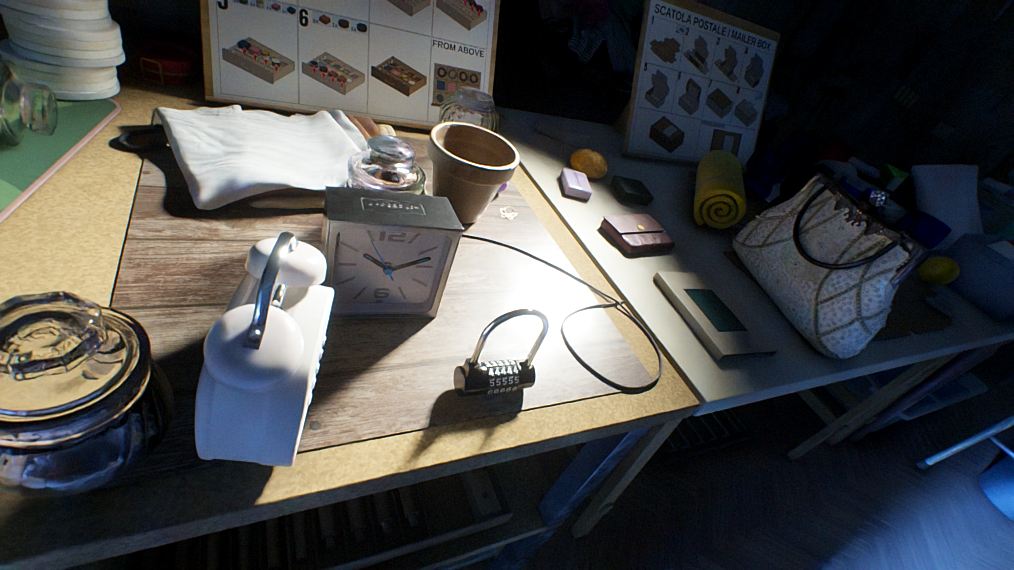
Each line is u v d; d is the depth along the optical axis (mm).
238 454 276
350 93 723
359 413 365
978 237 1028
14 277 363
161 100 615
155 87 634
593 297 578
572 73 2667
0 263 369
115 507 274
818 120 4113
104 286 382
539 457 1263
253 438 264
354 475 330
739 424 1558
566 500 652
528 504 716
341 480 325
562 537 1118
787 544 1298
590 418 434
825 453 1623
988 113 3136
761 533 1299
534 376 417
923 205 1187
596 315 552
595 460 592
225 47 636
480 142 617
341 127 664
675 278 654
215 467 306
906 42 3550
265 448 270
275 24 656
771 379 566
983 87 3152
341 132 627
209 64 634
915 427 1905
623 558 1126
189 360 355
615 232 700
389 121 748
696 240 798
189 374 347
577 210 746
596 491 1019
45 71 520
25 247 386
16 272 367
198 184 478
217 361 220
